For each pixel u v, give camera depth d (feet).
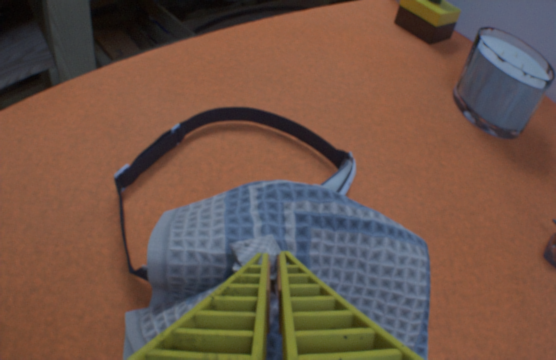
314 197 0.751
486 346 0.779
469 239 0.985
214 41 1.440
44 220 0.835
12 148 0.961
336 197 0.755
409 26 1.741
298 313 0.336
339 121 1.221
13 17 2.764
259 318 0.322
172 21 3.531
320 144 1.085
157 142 0.984
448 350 0.768
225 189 0.983
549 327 0.820
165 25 3.683
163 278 0.672
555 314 0.847
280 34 1.541
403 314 0.727
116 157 0.999
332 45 1.541
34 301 0.700
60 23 2.171
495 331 0.807
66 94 1.141
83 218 0.861
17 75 2.230
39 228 0.818
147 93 1.188
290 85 1.309
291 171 1.054
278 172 1.045
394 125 1.252
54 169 0.939
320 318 0.332
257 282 0.456
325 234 0.740
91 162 0.975
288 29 1.580
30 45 2.465
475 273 0.914
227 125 1.137
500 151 1.265
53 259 0.775
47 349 0.639
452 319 0.822
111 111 1.113
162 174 0.985
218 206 0.765
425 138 1.235
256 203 0.750
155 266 0.654
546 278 0.925
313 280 0.441
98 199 0.903
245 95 1.240
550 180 1.213
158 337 0.272
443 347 0.773
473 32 1.841
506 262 0.948
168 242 0.673
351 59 1.488
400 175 1.105
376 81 1.410
